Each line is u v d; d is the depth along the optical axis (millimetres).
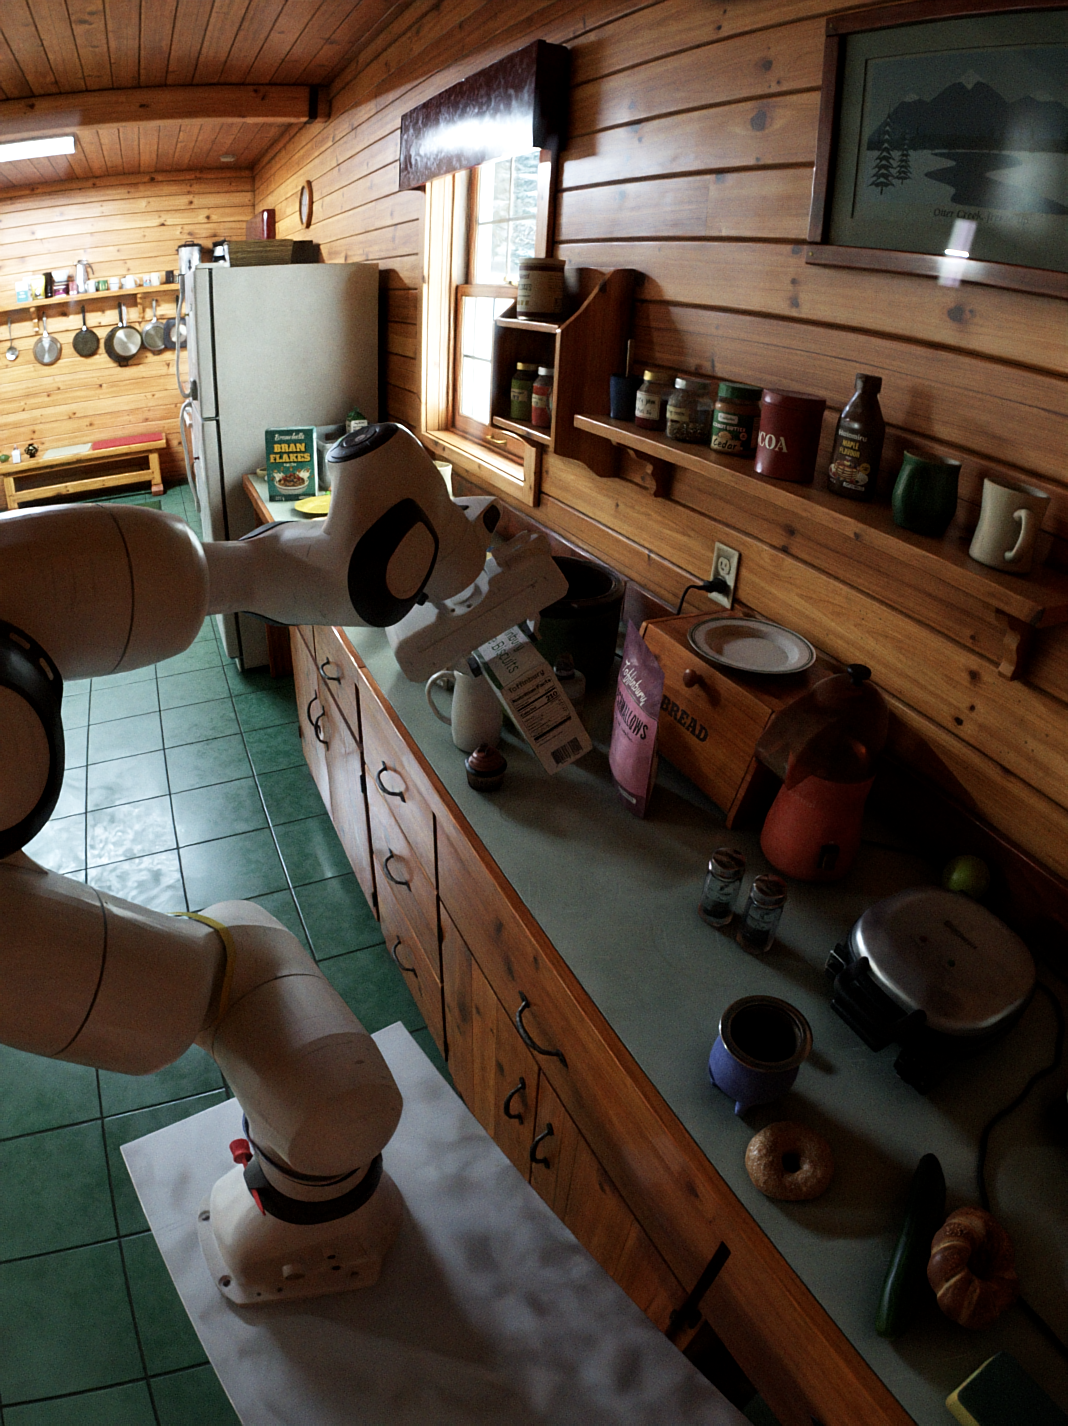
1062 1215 594
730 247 1222
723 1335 707
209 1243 658
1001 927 825
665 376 1330
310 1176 577
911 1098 738
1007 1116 706
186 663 3418
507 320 1671
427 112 2003
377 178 2756
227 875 2254
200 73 2695
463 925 1252
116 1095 1555
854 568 1162
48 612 373
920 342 966
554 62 1453
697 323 1353
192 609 464
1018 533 784
